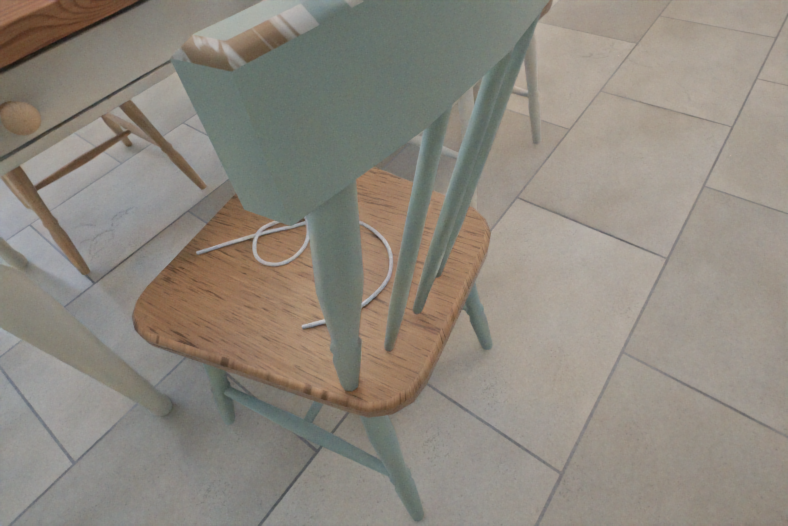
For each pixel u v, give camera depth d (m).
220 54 0.115
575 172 1.302
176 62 0.122
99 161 1.567
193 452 0.921
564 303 1.045
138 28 0.580
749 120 1.363
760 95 1.429
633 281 1.062
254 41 0.117
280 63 0.123
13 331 0.632
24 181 1.065
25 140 0.535
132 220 1.365
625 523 0.773
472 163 0.326
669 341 0.964
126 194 1.443
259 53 0.117
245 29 0.117
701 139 1.333
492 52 0.204
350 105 0.150
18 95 0.511
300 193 0.155
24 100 0.517
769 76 1.483
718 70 1.531
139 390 0.874
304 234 0.650
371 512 0.822
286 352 0.537
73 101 0.557
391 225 0.644
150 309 0.596
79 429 0.976
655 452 0.836
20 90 0.510
